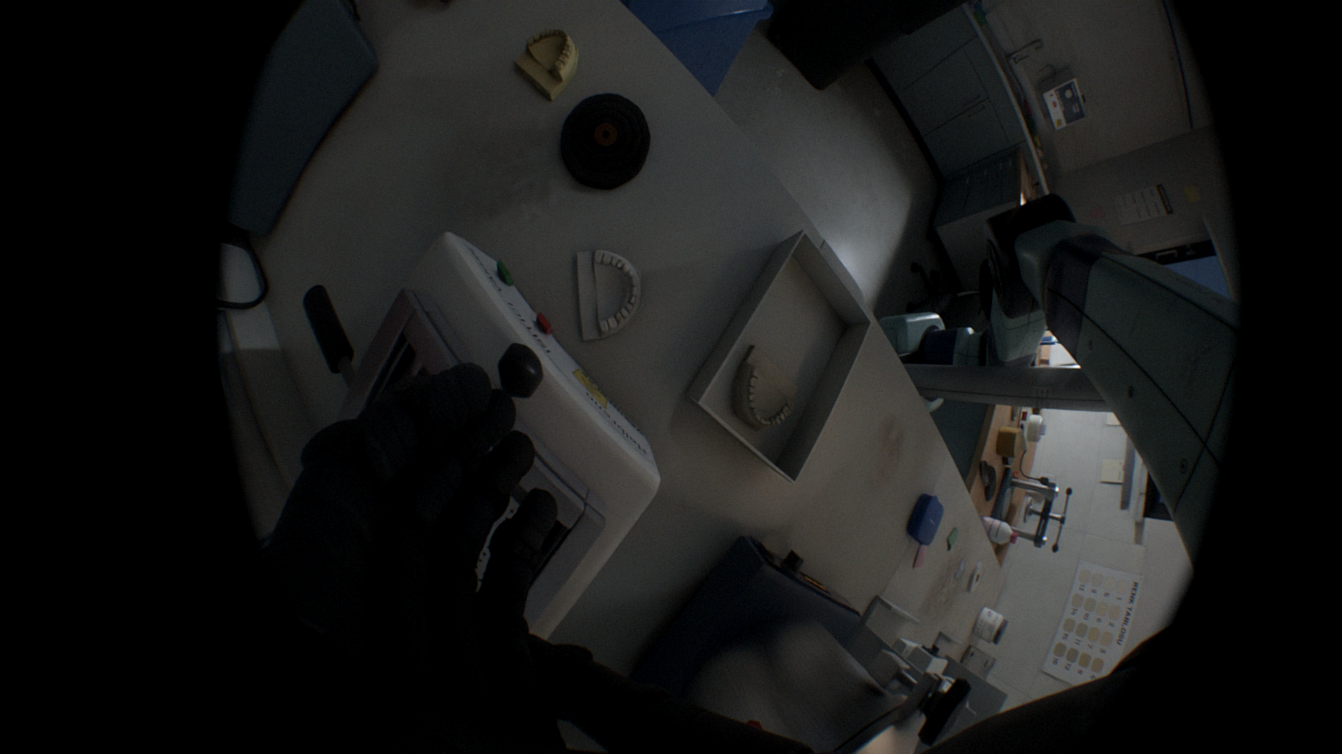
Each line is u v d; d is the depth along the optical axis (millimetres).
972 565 550
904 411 427
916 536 403
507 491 75
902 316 613
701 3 521
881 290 1674
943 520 475
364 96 157
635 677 216
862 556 380
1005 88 1197
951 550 494
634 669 229
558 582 121
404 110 188
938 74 1496
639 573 263
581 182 271
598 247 278
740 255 335
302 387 114
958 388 397
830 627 264
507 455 78
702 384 274
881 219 1730
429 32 194
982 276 1303
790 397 327
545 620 137
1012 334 292
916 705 112
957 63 1348
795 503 340
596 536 133
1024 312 216
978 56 1211
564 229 266
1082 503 589
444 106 212
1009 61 1341
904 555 421
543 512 82
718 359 281
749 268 338
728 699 163
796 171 1495
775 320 341
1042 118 1375
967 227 1600
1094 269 88
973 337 512
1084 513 560
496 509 69
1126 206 824
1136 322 53
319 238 135
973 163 1710
